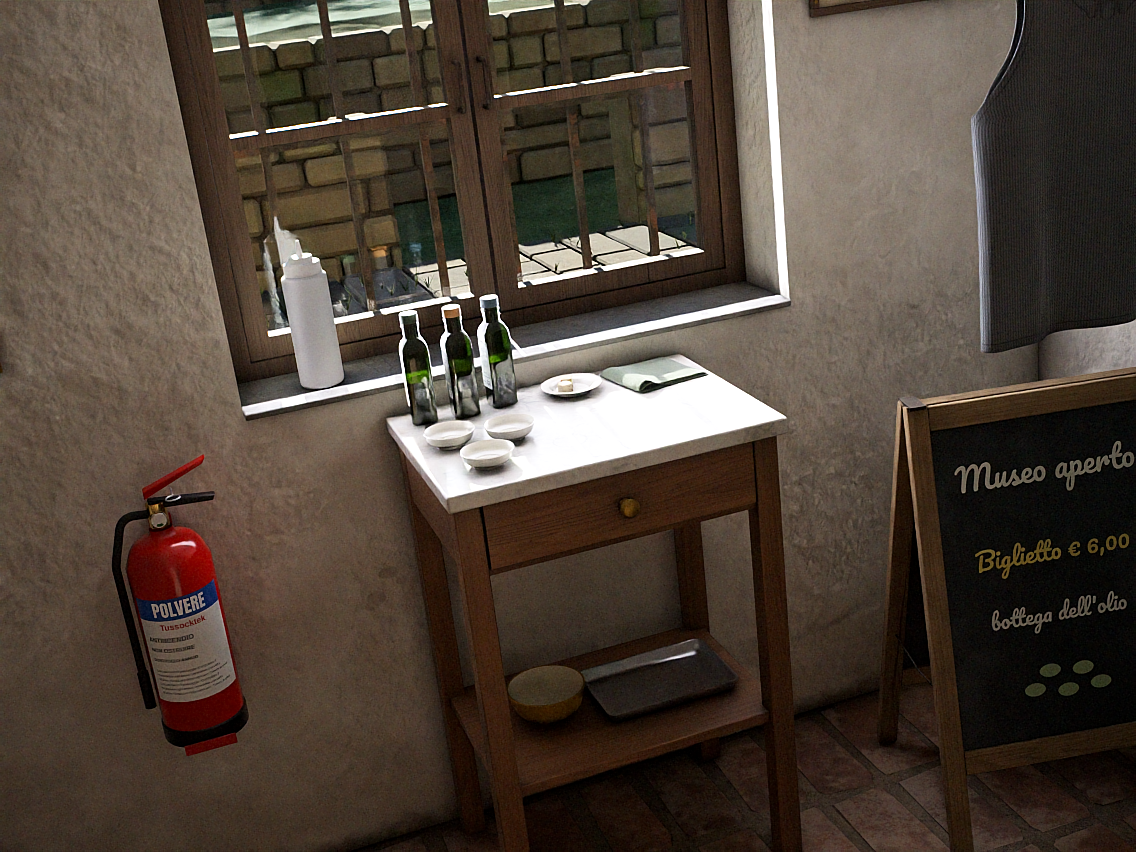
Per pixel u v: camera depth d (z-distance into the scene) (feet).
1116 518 8.305
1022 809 8.847
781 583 8.003
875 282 9.290
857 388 9.493
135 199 7.537
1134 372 8.283
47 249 7.459
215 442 8.084
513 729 8.438
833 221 9.043
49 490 7.841
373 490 8.507
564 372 8.705
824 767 9.507
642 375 8.414
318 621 8.642
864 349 9.418
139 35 7.299
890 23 8.762
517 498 7.256
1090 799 8.871
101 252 7.558
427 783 9.258
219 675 7.955
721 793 9.360
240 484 8.210
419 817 9.315
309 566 8.512
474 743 8.355
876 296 9.326
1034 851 8.456
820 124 8.804
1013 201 7.389
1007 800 8.949
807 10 8.541
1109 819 8.672
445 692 8.837
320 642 8.689
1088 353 9.417
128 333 7.733
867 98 8.863
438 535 7.780
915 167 9.132
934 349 9.613
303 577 8.521
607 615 9.347
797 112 8.724
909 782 9.243
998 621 8.298
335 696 8.836
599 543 7.550
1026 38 7.139
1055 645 8.356
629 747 8.117
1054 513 8.260
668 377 8.394
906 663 9.329
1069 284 7.756
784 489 9.533
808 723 10.034
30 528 7.868
